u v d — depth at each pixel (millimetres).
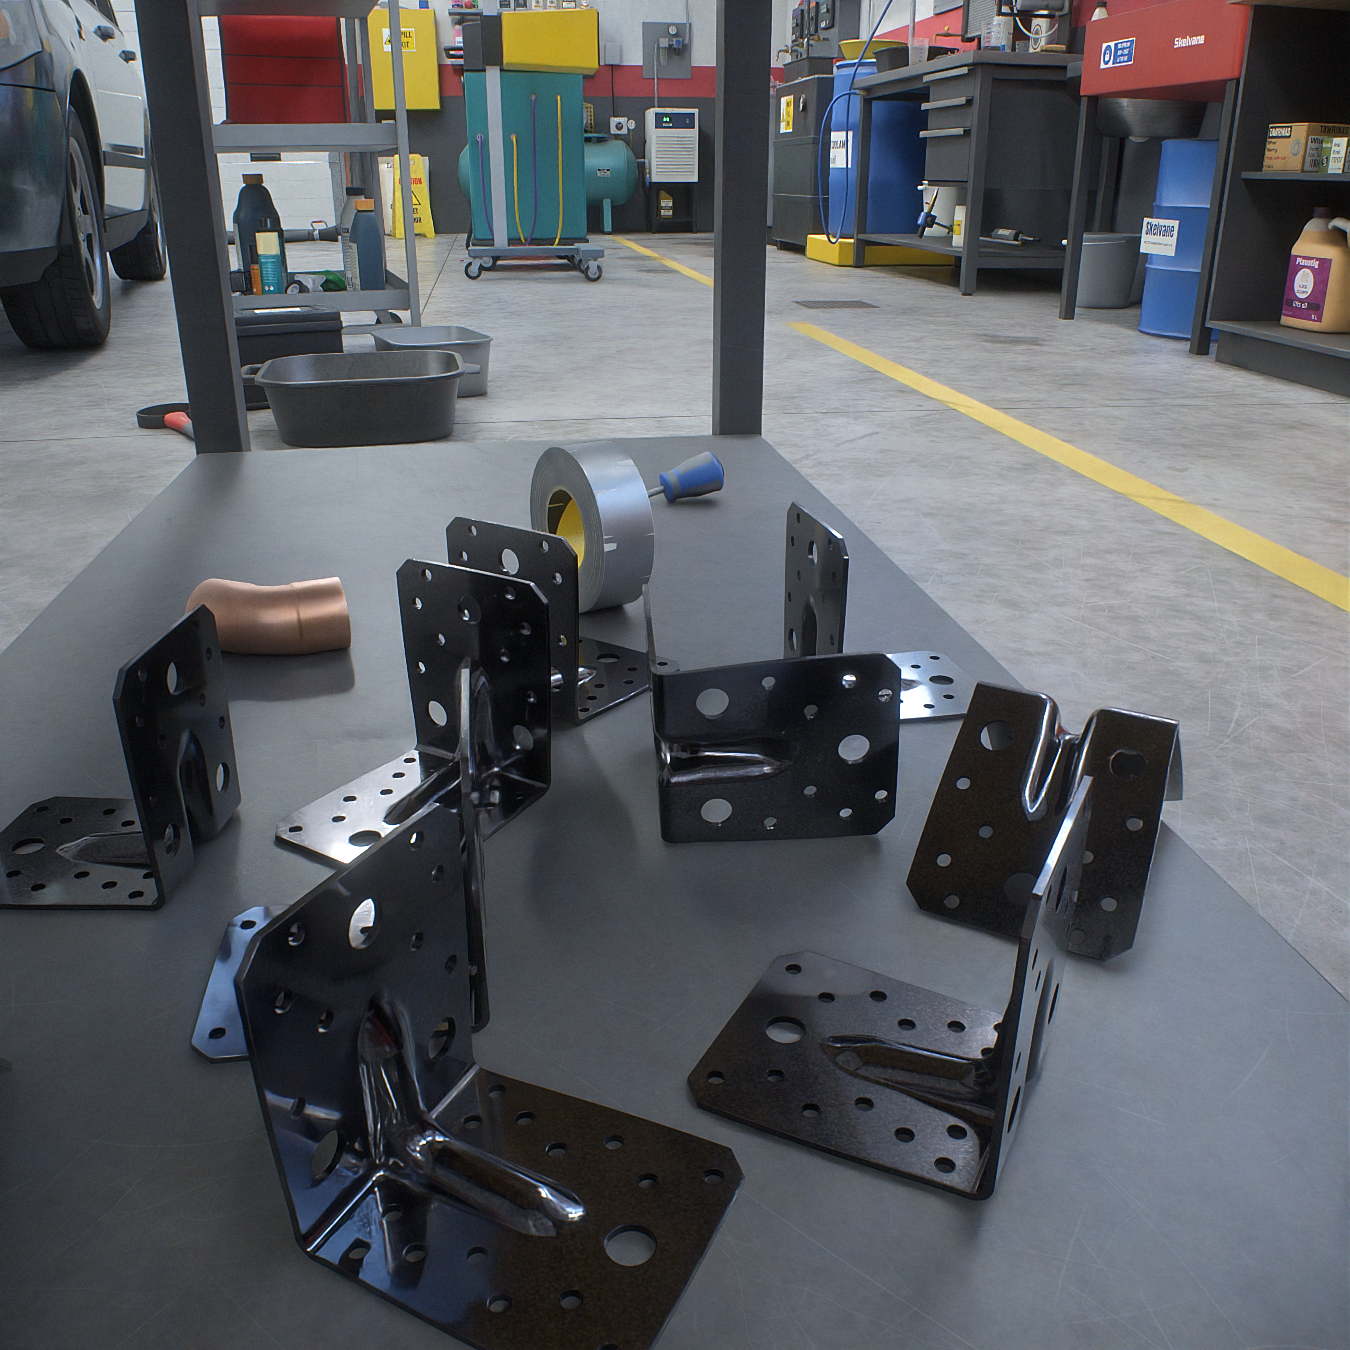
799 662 488
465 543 633
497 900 482
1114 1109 372
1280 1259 317
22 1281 310
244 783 573
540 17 4862
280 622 700
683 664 713
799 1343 296
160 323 3878
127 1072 386
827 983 427
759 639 751
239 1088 380
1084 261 4255
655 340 3381
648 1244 325
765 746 511
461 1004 374
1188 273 3420
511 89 5495
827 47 7899
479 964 394
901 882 494
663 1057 396
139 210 5026
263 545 941
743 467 1187
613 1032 408
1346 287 2780
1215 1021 411
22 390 2669
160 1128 363
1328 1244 321
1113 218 4699
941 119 4782
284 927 290
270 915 465
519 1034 406
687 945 454
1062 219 5125
